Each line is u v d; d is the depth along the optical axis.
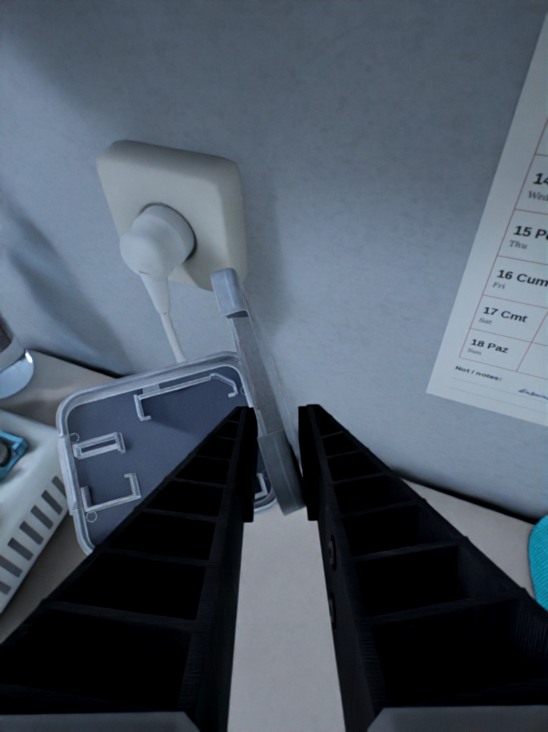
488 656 0.050
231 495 0.072
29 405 0.458
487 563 0.054
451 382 0.319
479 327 0.277
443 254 0.252
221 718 0.052
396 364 0.328
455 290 0.266
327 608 0.335
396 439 0.393
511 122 0.196
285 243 0.290
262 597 0.341
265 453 0.087
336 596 0.061
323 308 0.317
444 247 0.249
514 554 0.354
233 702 0.302
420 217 0.242
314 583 0.346
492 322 0.271
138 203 0.281
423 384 0.332
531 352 0.275
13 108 0.298
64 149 0.306
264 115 0.236
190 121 0.255
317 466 0.086
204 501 0.076
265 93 0.228
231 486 0.075
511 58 0.181
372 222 0.255
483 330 0.277
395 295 0.285
